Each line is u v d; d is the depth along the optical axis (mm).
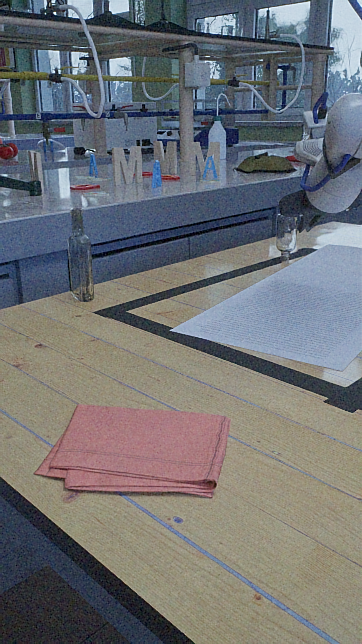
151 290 1012
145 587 383
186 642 350
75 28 1815
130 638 424
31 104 8036
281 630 350
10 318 886
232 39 2322
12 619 1289
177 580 389
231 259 1211
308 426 574
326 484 485
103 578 409
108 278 1361
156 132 2943
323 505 460
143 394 643
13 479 498
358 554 409
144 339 797
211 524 441
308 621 356
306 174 844
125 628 426
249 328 829
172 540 425
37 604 1327
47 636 1246
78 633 1252
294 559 405
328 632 349
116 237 1317
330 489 479
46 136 2155
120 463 504
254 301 944
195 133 2968
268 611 364
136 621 411
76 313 903
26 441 555
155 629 373
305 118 858
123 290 1014
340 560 404
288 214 878
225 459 522
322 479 492
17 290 1217
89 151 2941
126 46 2375
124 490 474
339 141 656
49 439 558
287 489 480
